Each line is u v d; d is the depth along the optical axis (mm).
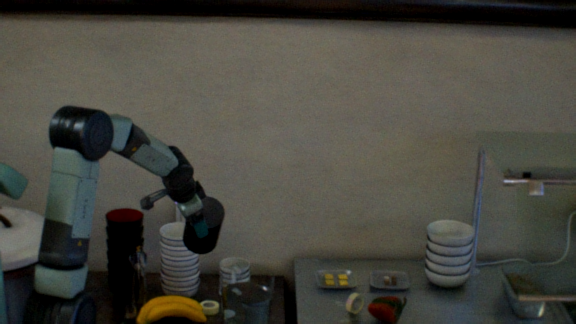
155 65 3003
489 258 3214
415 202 3150
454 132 3084
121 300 3004
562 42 3005
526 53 3013
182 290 2967
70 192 1958
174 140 3074
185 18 2962
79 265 1985
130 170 3100
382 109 3058
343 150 3094
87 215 1995
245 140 3079
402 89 3040
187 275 2964
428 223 3173
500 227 3182
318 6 2936
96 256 3185
